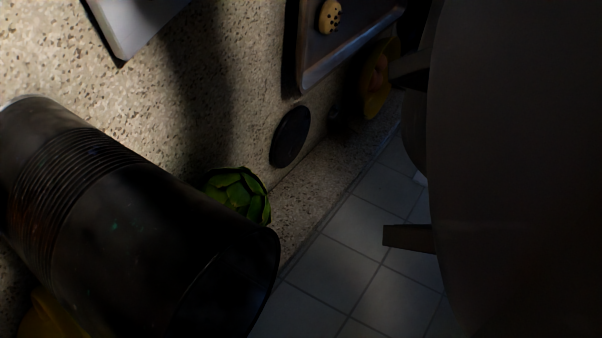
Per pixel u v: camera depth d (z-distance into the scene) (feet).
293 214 2.185
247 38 1.491
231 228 0.574
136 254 0.516
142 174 0.630
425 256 2.114
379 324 1.801
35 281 1.000
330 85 2.418
